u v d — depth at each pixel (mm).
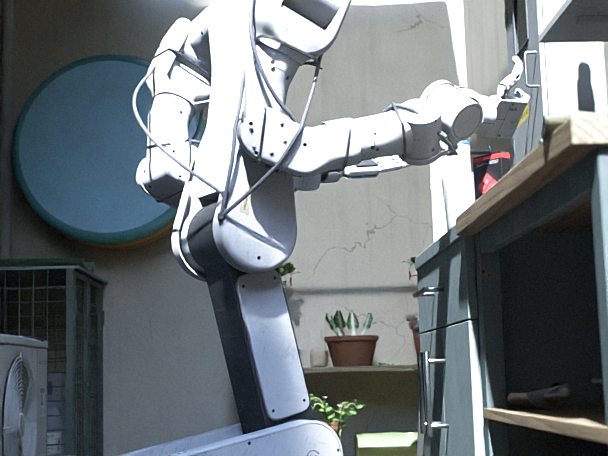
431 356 2314
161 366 4400
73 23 4592
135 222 4216
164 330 4421
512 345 1852
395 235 4502
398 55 4612
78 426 4194
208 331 4425
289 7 1832
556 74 2689
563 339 1856
